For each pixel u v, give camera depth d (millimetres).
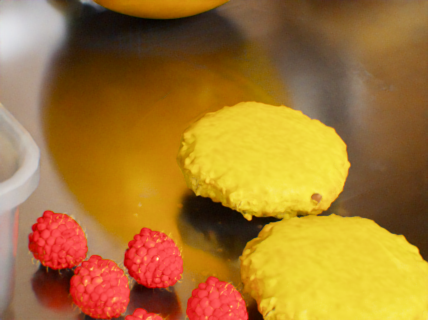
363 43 593
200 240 457
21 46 575
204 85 553
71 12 606
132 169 494
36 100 535
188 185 468
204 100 542
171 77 557
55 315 419
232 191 453
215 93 547
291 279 405
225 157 464
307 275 407
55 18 600
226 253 451
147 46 581
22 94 539
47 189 480
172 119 527
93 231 459
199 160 463
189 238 458
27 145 506
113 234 458
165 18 582
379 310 398
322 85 557
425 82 564
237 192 452
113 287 407
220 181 456
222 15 611
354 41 594
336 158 477
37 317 418
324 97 548
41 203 472
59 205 472
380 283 409
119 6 565
